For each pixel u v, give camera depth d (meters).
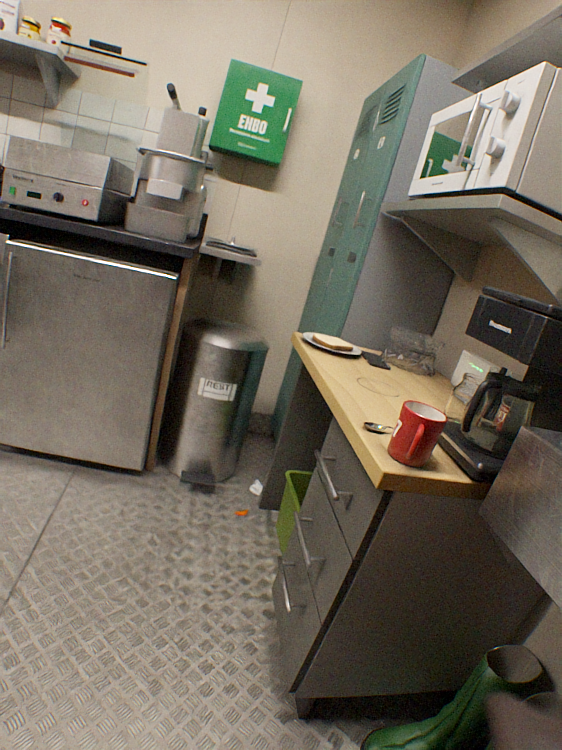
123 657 0.908
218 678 0.927
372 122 1.586
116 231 1.295
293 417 1.528
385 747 0.808
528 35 0.824
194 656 0.967
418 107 1.276
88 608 1.005
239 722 0.836
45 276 1.290
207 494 1.648
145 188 1.559
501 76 1.027
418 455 0.665
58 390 1.431
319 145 1.833
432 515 0.690
